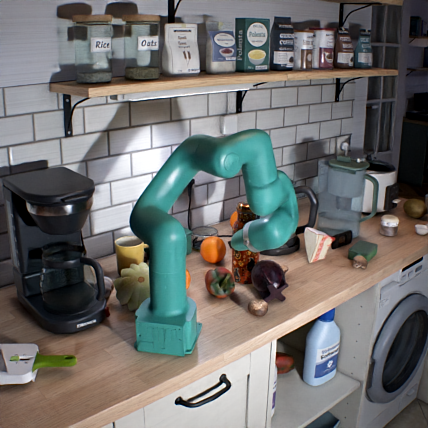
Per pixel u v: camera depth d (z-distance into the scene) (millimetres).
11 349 1080
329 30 1849
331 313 1664
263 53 1687
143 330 1133
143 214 1162
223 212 1938
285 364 1757
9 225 1260
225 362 1165
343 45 1958
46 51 1341
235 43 1597
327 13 2058
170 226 1102
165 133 1673
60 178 1230
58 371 1071
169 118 1670
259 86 1900
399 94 3918
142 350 1153
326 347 1680
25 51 1302
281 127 2037
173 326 1118
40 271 1297
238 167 1148
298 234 1830
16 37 1276
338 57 1981
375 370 1840
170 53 1459
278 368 1757
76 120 1452
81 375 1062
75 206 1138
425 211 1964
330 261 1619
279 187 1232
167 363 1113
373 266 1584
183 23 1611
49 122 1399
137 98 1357
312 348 1681
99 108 1492
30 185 1175
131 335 1214
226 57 1576
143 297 1301
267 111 1960
